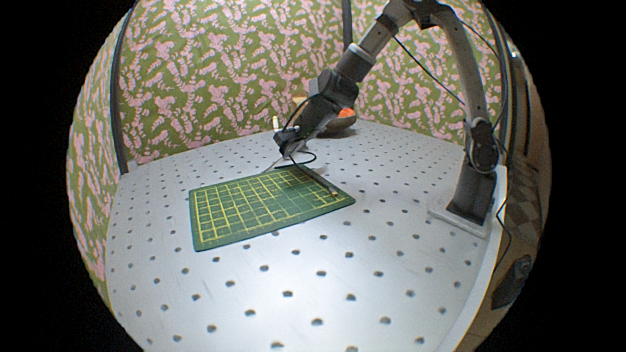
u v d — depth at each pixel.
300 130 0.464
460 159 0.615
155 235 0.301
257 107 0.876
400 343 0.148
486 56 0.510
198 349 0.135
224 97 0.770
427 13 0.222
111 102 0.437
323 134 0.871
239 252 0.289
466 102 0.283
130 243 0.267
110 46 0.268
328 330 0.178
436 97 0.793
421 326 0.162
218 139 0.811
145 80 0.536
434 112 0.826
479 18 0.420
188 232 0.321
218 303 0.203
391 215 0.364
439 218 0.340
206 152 0.710
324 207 0.392
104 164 0.361
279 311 0.202
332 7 0.912
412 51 0.799
